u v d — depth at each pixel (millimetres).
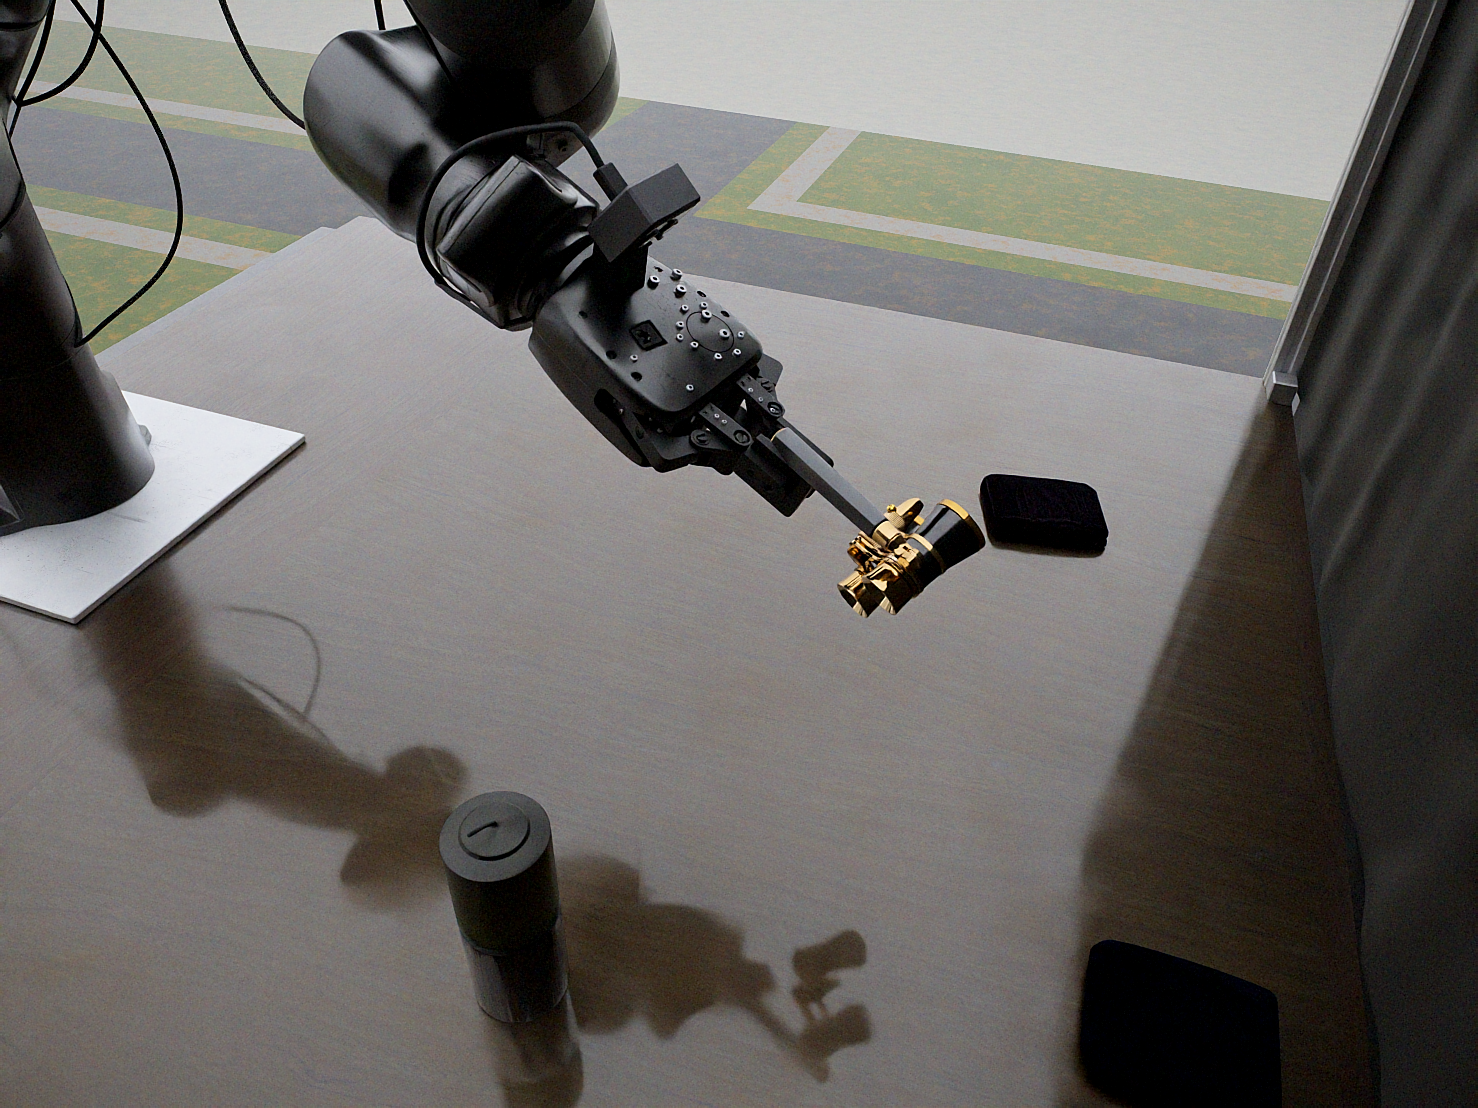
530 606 897
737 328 598
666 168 528
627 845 713
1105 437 1139
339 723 789
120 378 1177
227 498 1000
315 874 687
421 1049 600
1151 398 1209
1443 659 663
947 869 706
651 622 887
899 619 900
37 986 620
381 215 592
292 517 988
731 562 952
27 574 900
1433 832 617
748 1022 619
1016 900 689
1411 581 739
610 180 526
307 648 849
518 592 911
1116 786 765
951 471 1078
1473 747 603
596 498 1022
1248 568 969
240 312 1311
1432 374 797
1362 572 863
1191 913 685
